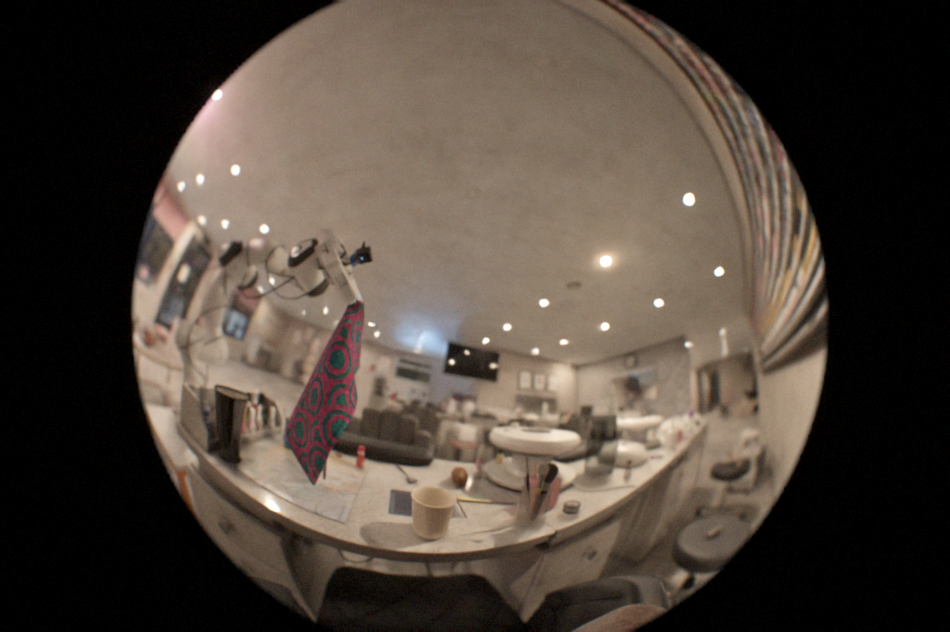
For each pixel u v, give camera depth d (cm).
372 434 97.9
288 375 444.7
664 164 58.1
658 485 44.9
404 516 23.6
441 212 135.9
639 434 77.0
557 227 133.6
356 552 12.2
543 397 460.0
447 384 557.9
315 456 20.5
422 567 39.7
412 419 112.4
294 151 65.1
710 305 155.7
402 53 27.1
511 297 241.8
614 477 43.8
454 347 411.1
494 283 218.8
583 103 48.1
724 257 85.8
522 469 52.3
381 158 90.8
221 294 25.6
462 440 213.0
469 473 55.4
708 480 53.5
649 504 42.2
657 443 64.8
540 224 134.5
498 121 69.1
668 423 94.2
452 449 238.8
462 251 176.2
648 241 117.5
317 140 65.0
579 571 17.1
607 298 207.4
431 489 27.3
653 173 67.7
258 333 366.4
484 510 31.4
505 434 56.0
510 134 75.7
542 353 463.0
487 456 287.9
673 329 245.0
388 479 38.0
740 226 48.1
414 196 122.3
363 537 13.6
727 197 42.8
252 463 12.9
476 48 28.7
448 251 178.2
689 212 75.9
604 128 57.1
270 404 34.5
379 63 29.6
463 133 77.7
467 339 430.5
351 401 29.5
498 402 426.4
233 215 93.1
